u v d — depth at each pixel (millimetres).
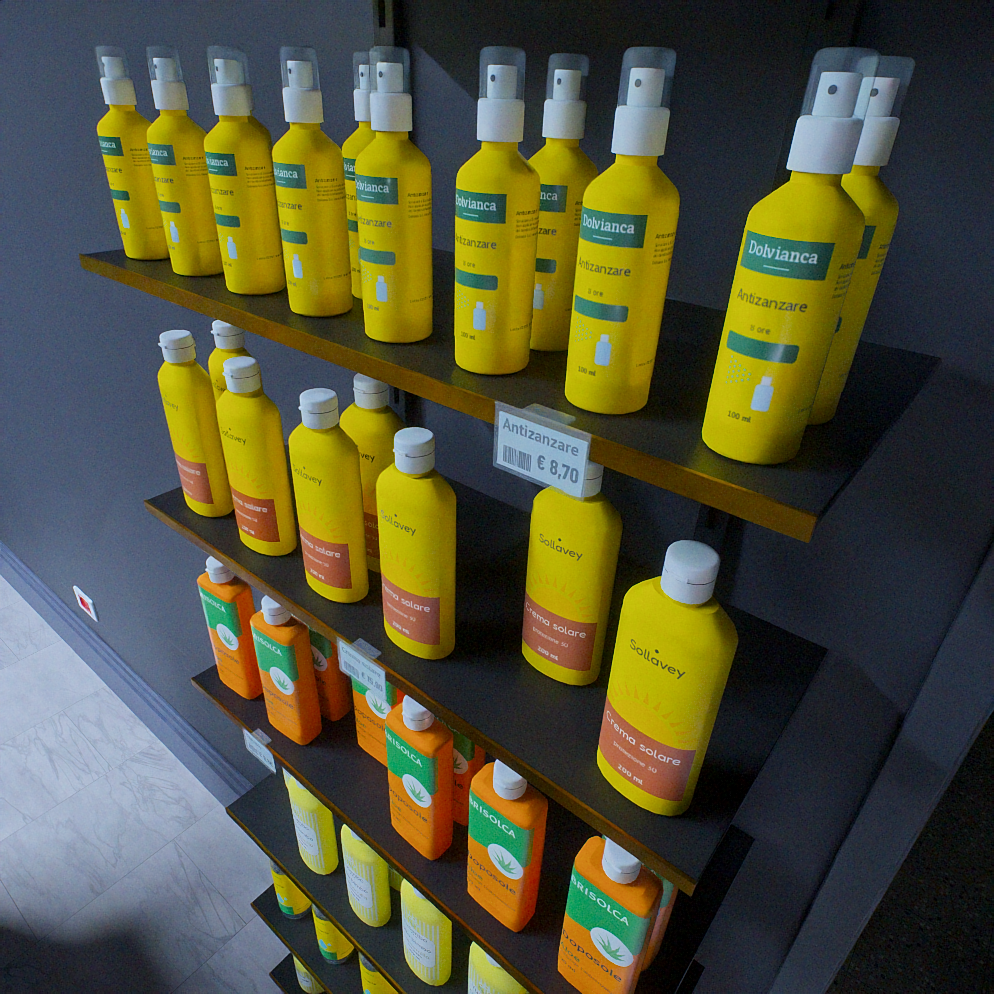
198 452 632
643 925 464
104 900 1668
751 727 473
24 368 1608
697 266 509
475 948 677
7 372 1705
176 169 482
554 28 510
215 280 515
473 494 728
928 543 480
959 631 480
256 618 689
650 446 300
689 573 334
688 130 477
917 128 397
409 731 575
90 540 1805
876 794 573
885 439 472
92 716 2140
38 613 2523
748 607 594
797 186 245
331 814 835
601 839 500
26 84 1068
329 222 417
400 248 376
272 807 955
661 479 289
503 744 453
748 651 537
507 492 731
